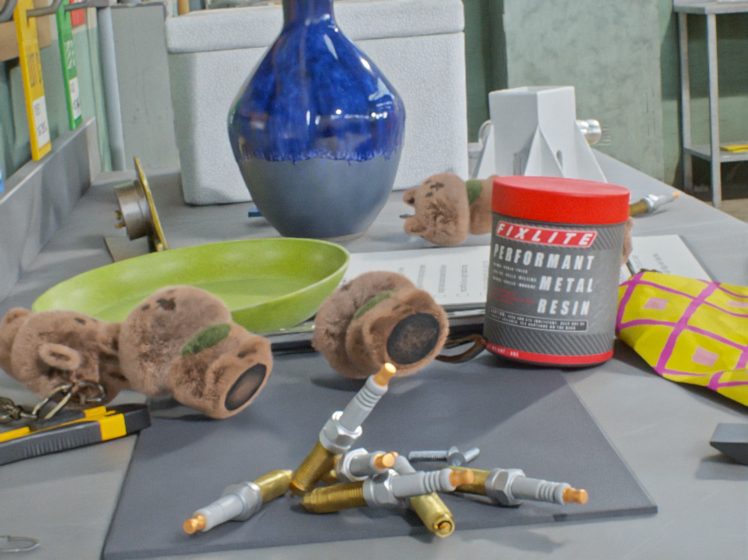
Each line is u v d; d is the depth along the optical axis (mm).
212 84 1598
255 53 1593
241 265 1122
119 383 838
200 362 804
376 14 1591
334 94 1295
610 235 860
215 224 1496
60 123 1866
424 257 1224
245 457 748
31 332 837
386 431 774
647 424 766
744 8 6701
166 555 635
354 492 649
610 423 772
